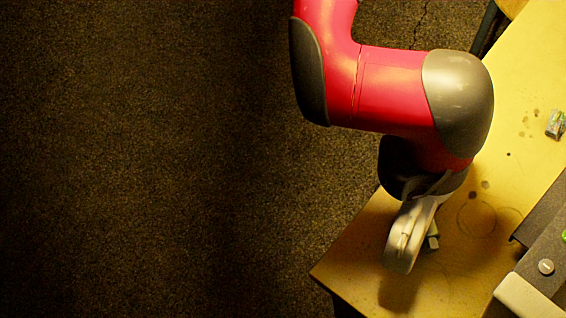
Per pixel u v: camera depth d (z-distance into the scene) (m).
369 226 1.091
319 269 1.075
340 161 1.947
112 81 2.097
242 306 1.832
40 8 2.217
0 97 2.116
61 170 2.011
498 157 1.111
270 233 1.894
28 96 2.107
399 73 0.807
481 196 1.091
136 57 2.119
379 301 1.050
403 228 0.920
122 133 2.035
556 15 1.190
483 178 1.101
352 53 0.819
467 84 0.791
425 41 2.052
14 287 1.901
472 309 1.032
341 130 1.978
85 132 2.047
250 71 2.067
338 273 1.070
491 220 1.077
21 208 1.981
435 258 1.064
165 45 2.124
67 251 1.925
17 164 2.031
